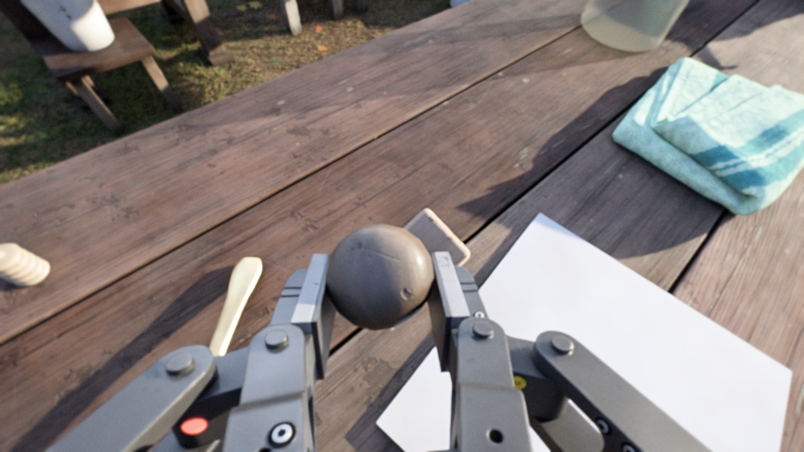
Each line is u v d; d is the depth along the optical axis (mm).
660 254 301
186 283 251
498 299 260
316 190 306
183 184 297
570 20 513
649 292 274
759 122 356
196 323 237
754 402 236
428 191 317
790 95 396
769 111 369
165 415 64
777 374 248
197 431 75
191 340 231
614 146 371
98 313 235
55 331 227
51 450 57
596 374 76
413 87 395
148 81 1625
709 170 333
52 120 1442
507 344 83
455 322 94
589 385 74
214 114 345
